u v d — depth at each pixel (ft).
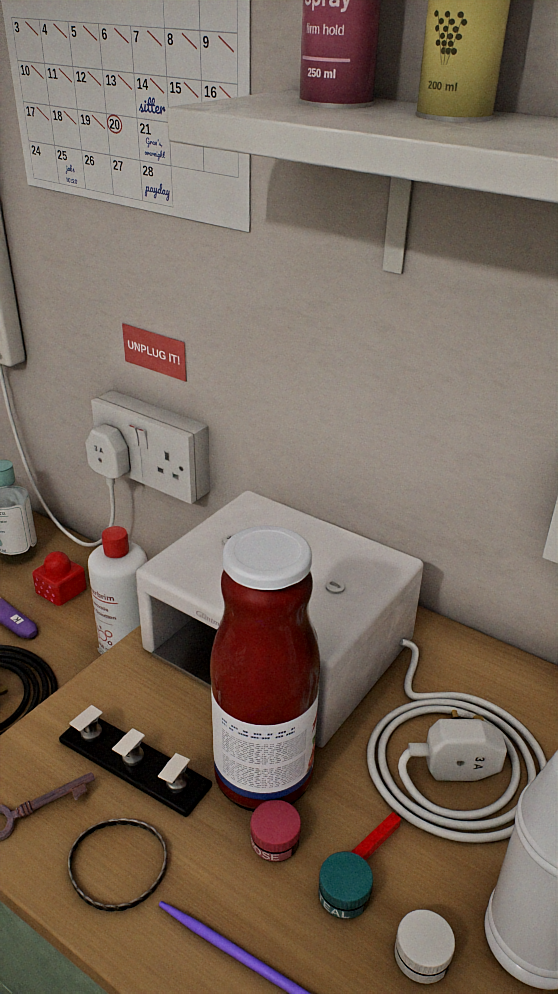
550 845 1.420
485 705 2.250
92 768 2.059
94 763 2.072
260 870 1.835
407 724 2.205
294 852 1.864
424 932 1.645
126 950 1.677
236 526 2.439
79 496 3.539
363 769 2.076
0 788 2.002
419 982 1.628
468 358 2.153
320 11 1.712
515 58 1.764
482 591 2.478
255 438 2.750
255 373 2.617
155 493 3.212
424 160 1.482
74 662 2.960
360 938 1.710
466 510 2.377
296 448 2.661
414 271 2.130
